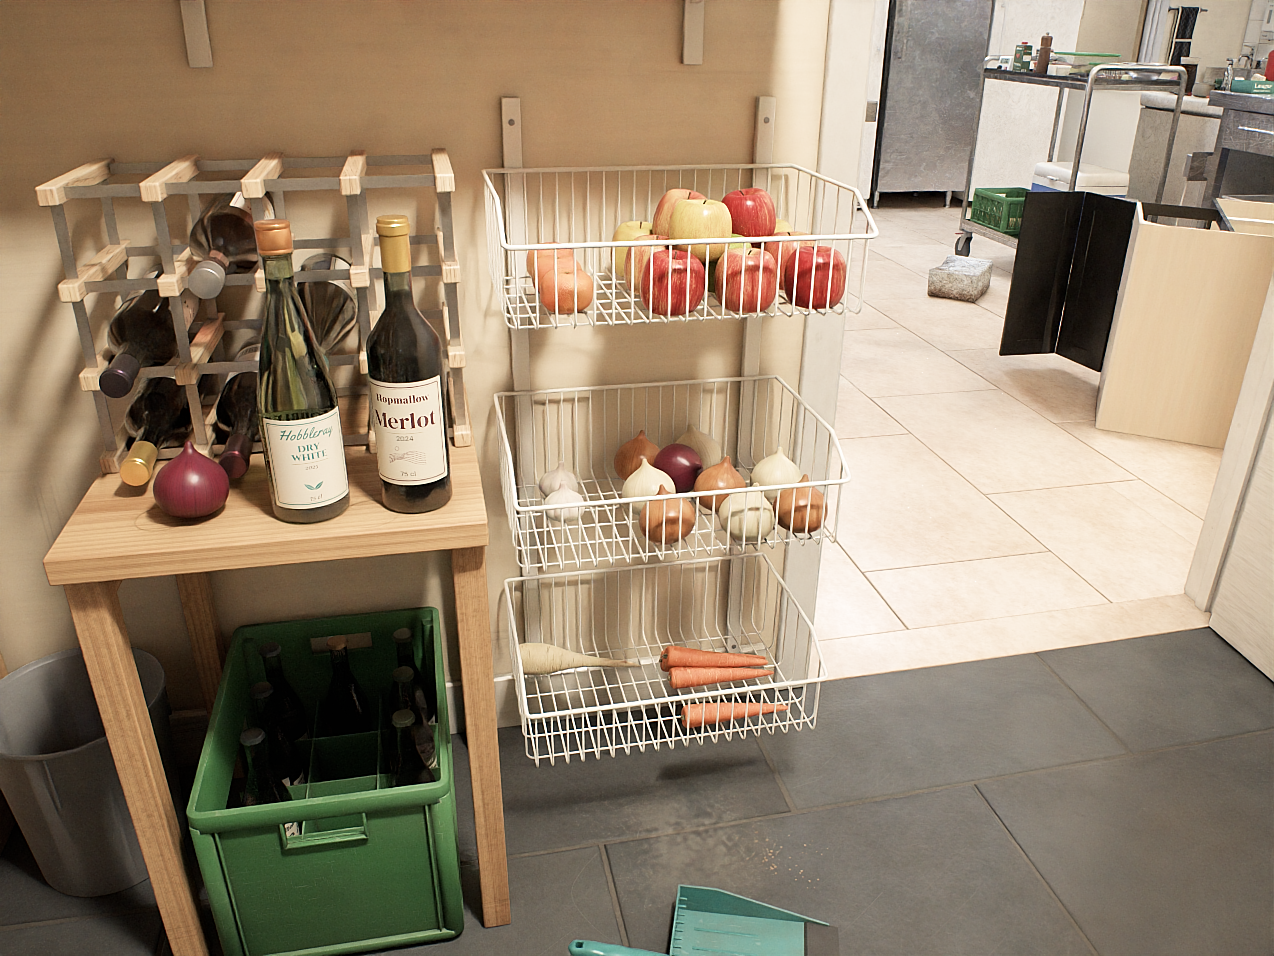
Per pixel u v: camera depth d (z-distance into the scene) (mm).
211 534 974
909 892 1345
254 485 1077
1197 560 2016
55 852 1267
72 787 1217
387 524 999
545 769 1563
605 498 1526
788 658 1724
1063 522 2352
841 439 2799
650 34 1252
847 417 2953
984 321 3919
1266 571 1774
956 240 5362
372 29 1181
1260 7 6680
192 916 1172
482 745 1153
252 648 1438
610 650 1593
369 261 1114
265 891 1167
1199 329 2679
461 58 1217
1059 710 1708
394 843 1178
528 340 1378
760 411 1520
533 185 1302
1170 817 1473
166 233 1024
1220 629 1902
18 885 1327
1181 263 2634
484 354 1386
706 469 1348
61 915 1285
